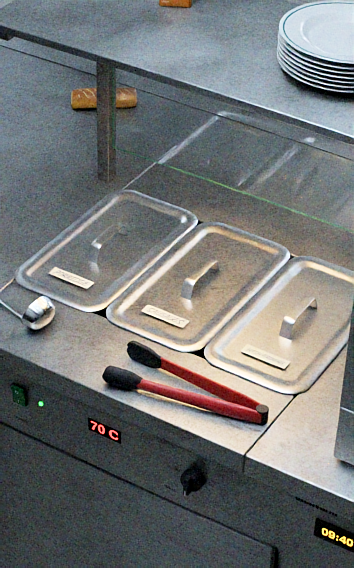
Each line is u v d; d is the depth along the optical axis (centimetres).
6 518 247.7
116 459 219.9
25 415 226.6
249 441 200.6
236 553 217.5
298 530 205.7
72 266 231.9
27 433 229.0
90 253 232.8
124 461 219.0
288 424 203.5
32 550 248.8
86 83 291.1
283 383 209.9
